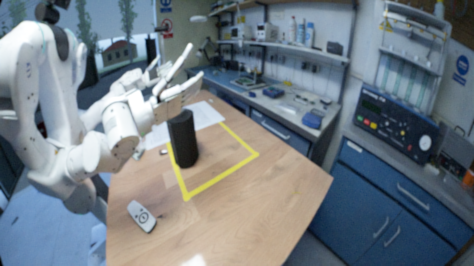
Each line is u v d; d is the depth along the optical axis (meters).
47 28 0.130
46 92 0.179
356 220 0.648
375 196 0.536
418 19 0.293
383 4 0.439
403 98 0.485
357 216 0.641
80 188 0.296
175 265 0.283
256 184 0.511
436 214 0.225
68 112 0.264
